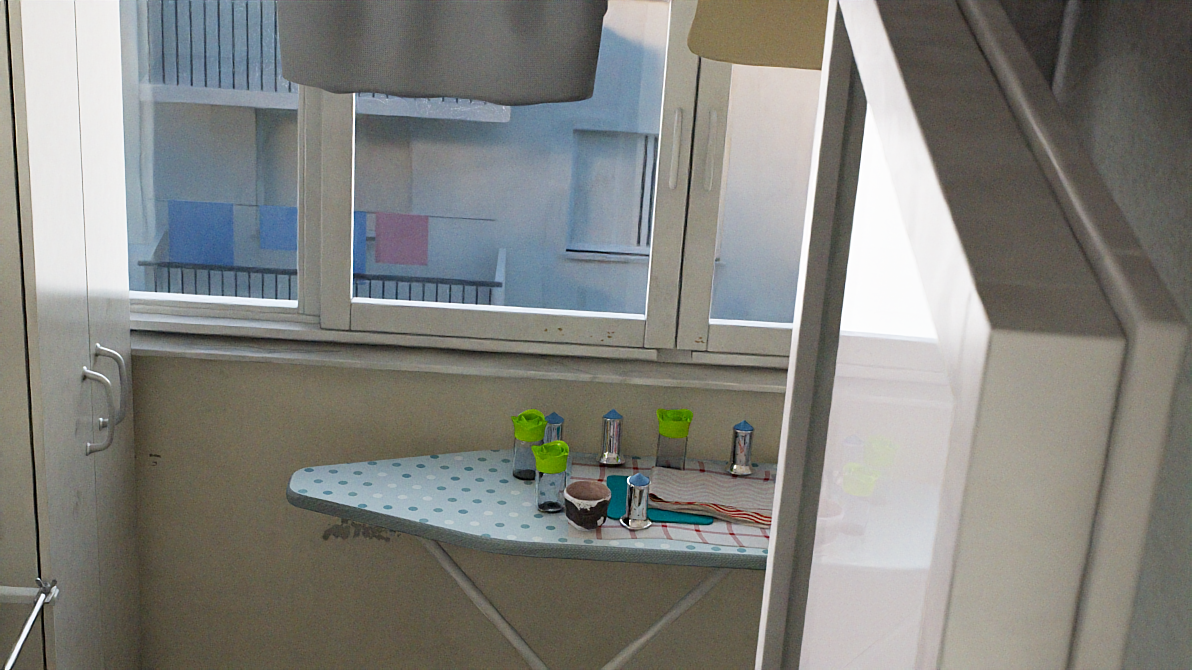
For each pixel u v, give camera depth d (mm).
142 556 3811
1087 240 870
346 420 3693
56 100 2952
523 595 3844
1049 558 826
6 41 2748
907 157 1057
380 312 3603
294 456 3724
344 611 3859
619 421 3568
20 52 2756
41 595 2969
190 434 3706
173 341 3619
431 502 3429
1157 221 1289
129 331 3557
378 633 3879
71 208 3081
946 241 908
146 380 3661
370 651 3896
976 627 841
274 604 3853
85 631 3346
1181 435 1216
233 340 3639
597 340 3625
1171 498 1228
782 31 3114
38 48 2834
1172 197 1261
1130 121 1364
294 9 2886
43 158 2897
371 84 2940
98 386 3337
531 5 2891
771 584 1718
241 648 3894
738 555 3332
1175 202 1254
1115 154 1396
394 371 3653
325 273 3573
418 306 3600
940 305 912
